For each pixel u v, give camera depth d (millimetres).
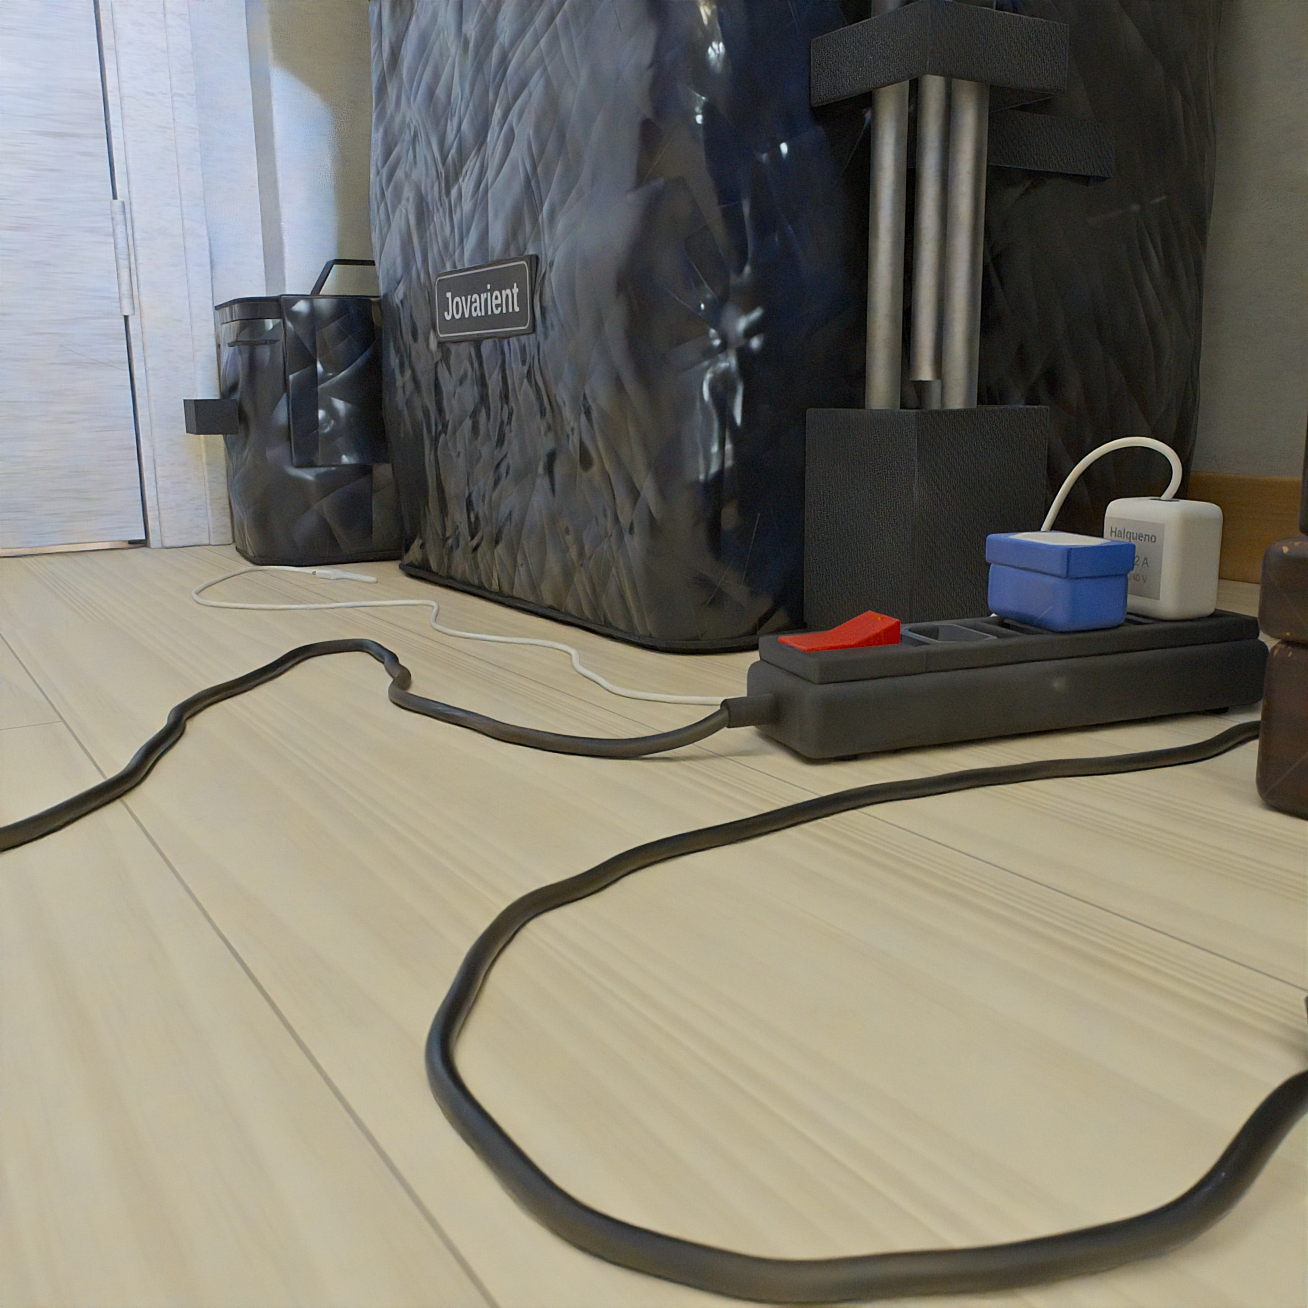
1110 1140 226
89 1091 246
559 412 680
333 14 1046
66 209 1022
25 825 381
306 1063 256
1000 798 411
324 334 929
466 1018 273
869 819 393
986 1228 203
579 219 639
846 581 621
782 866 356
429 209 797
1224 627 501
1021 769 425
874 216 598
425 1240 202
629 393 617
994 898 332
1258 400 825
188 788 434
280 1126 234
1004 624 512
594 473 664
